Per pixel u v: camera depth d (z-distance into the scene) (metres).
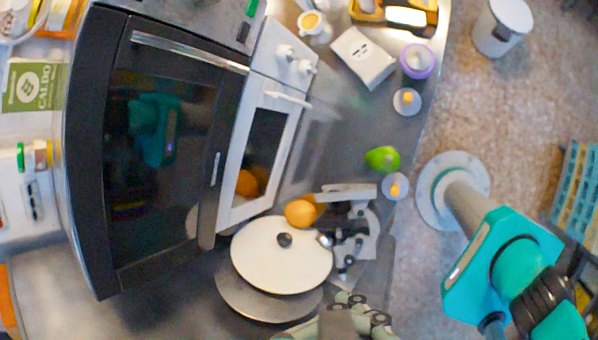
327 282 0.684
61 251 0.346
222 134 0.350
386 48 0.497
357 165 0.566
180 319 0.387
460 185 0.891
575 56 0.503
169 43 0.171
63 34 0.245
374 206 0.556
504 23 0.555
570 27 0.449
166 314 0.382
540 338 0.100
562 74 0.626
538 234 0.286
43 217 0.294
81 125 0.148
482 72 0.954
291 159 0.646
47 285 0.230
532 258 0.238
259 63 0.377
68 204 0.155
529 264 0.238
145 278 0.273
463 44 0.979
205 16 0.231
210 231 0.400
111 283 0.212
